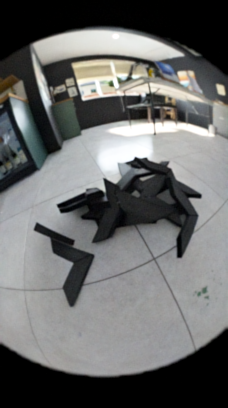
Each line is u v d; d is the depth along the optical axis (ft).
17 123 1.864
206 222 0.869
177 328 0.265
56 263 0.952
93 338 0.361
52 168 2.865
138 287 0.673
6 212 1.887
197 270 0.591
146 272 0.749
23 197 2.117
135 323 0.438
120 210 0.945
